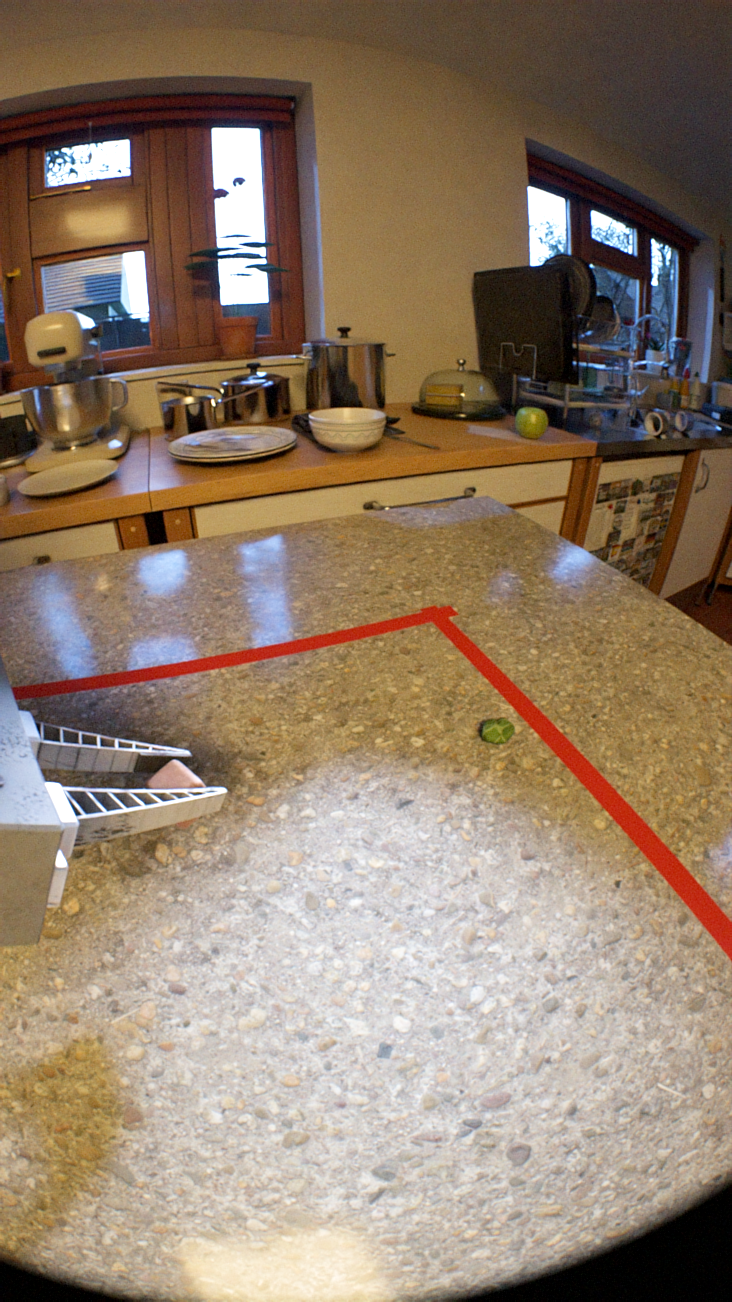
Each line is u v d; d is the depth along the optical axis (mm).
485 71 927
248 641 450
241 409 1136
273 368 1308
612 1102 63
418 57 897
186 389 1176
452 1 621
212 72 824
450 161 1122
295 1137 85
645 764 263
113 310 10970
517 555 584
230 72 836
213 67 815
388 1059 124
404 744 322
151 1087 107
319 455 857
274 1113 99
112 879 224
